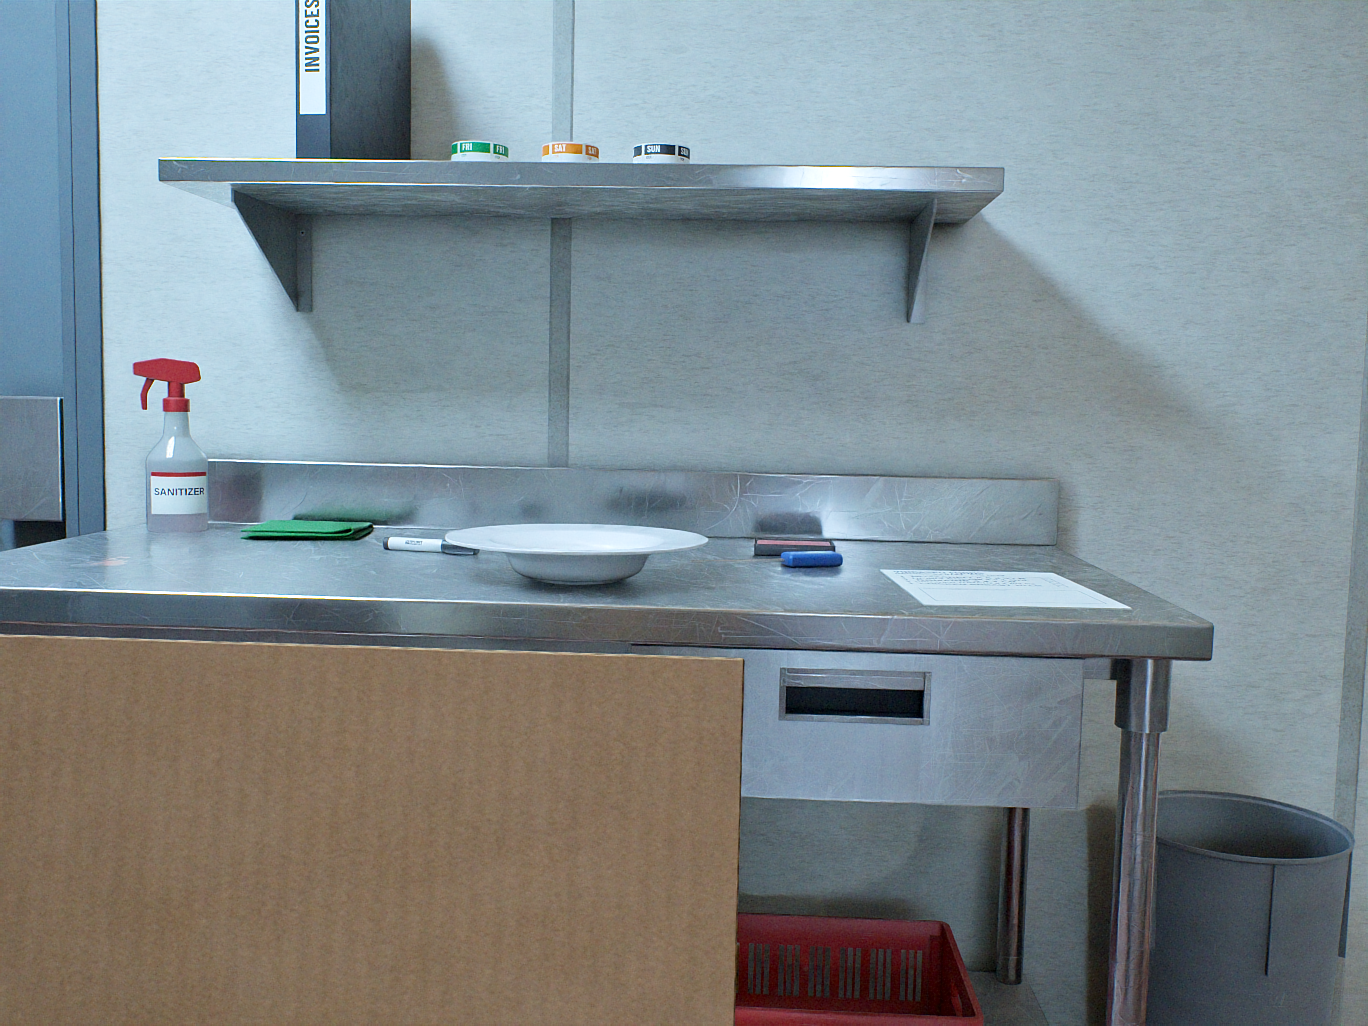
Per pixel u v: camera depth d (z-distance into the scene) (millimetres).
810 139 1974
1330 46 1921
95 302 2049
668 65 1976
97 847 318
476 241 2015
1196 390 1975
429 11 1989
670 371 2016
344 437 2054
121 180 2038
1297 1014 1717
